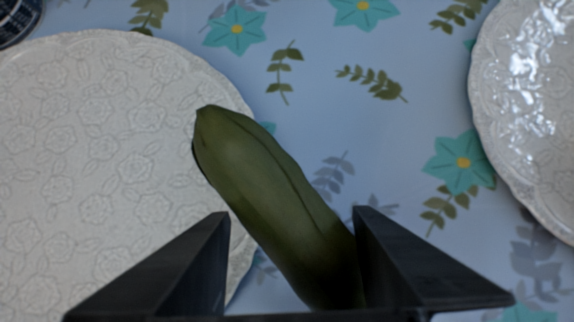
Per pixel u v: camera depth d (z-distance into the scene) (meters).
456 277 0.095
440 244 0.260
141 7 0.337
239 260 0.245
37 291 0.257
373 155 0.282
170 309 0.093
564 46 0.288
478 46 0.278
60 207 0.276
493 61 0.277
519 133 0.262
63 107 0.301
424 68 0.300
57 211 0.275
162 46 0.299
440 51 0.303
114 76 0.302
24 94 0.304
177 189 0.275
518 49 0.282
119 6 0.339
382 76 0.300
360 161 0.281
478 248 0.257
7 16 0.311
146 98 0.298
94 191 0.278
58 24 0.339
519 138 0.261
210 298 0.134
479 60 0.275
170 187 0.276
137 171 0.281
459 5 0.315
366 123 0.290
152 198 0.274
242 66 0.312
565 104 0.274
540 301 0.244
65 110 0.300
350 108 0.294
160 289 0.095
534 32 0.287
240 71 0.311
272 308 0.255
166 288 0.095
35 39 0.307
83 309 0.085
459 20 0.311
